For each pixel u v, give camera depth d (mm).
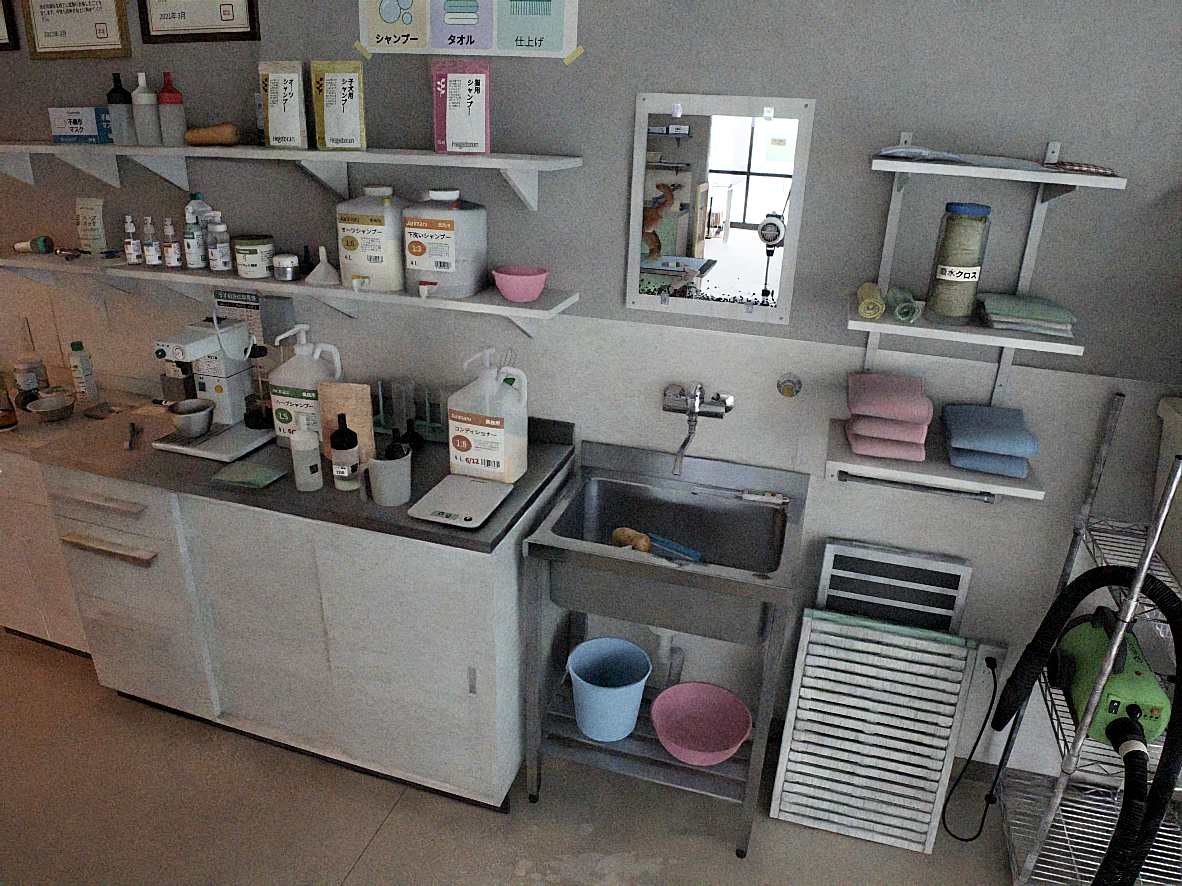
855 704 1914
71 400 2335
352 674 1922
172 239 2269
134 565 2015
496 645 1746
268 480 1821
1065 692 1726
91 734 2190
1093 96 1493
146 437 2059
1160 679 1878
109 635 2162
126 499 1931
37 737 2164
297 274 1994
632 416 2043
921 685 1898
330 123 1822
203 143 1927
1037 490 1537
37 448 1969
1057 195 1461
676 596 1723
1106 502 1768
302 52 1942
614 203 1855
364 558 1769
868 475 1894
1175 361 1619
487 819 1994
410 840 1924
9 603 2435
